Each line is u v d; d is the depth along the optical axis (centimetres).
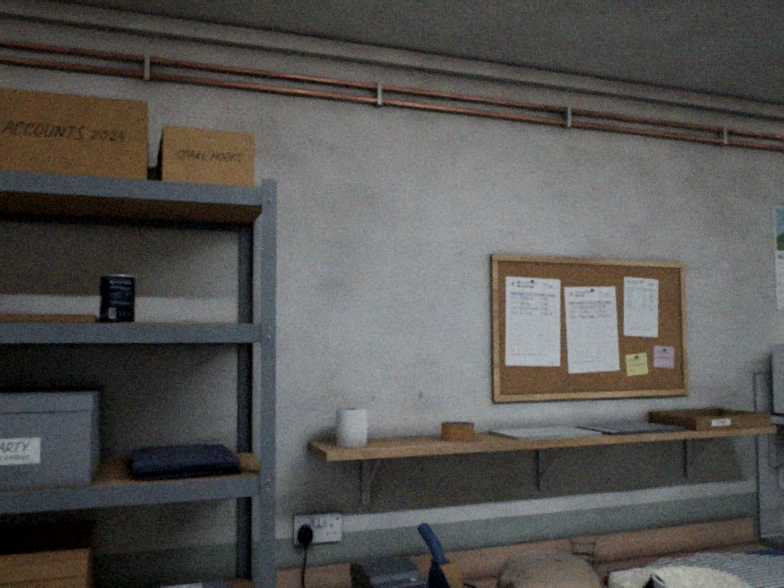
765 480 266.6
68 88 194.6
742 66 239.4
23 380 186.5
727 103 267.9
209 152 171.3
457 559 221.8
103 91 197.6
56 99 159.7
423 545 220.6
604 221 250.5
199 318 202.5
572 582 147.8
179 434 198.7
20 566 148.1
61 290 190.9
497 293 232.7
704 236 265.0
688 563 233.2
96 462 173.7
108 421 192.8
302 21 205.3
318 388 212.7
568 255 244.6
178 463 162.7
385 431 218.8
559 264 241.9
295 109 215.7
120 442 193.5
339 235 217.8
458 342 228.8
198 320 202.4
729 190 270.5
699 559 238.3
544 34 214.7
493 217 235.9
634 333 250.3
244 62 211.3
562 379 239.6
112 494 153.7
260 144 211.4
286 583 203.8
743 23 207.1
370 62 222.7
